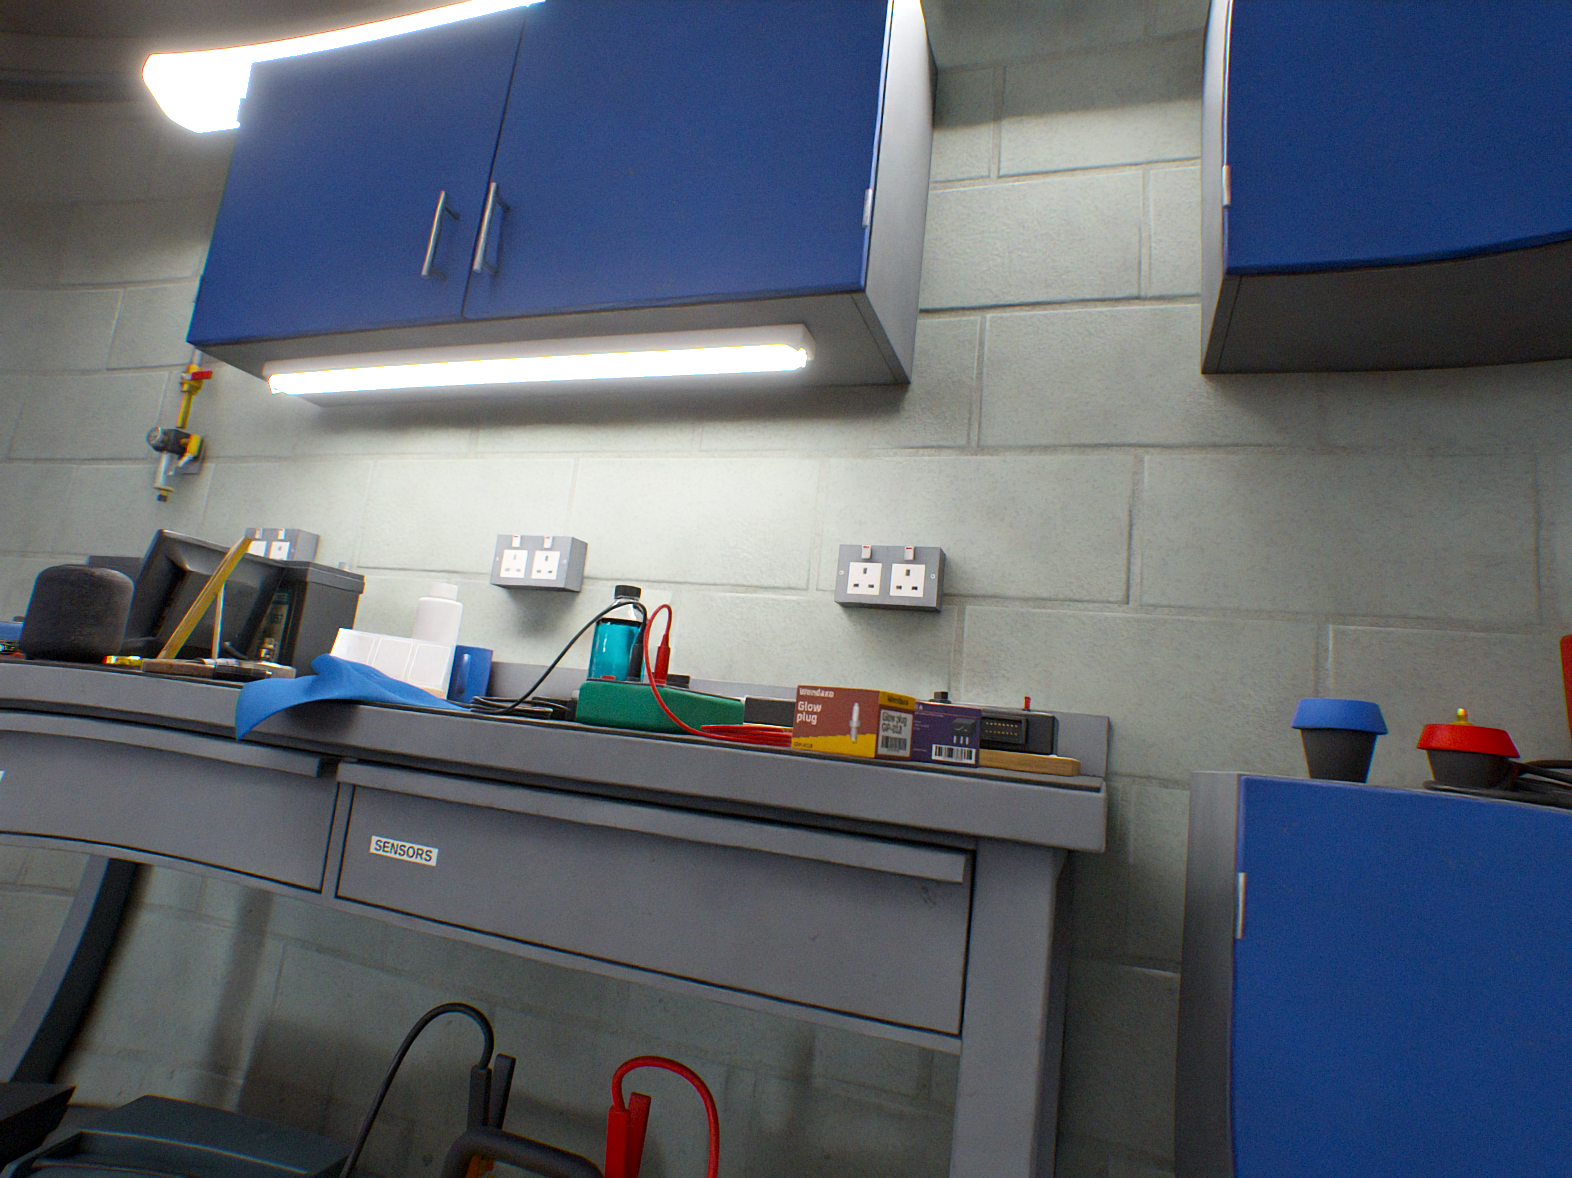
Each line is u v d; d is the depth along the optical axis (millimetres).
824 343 1236
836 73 1146
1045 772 847
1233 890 697
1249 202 951
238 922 1570
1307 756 760
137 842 851
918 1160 1119
